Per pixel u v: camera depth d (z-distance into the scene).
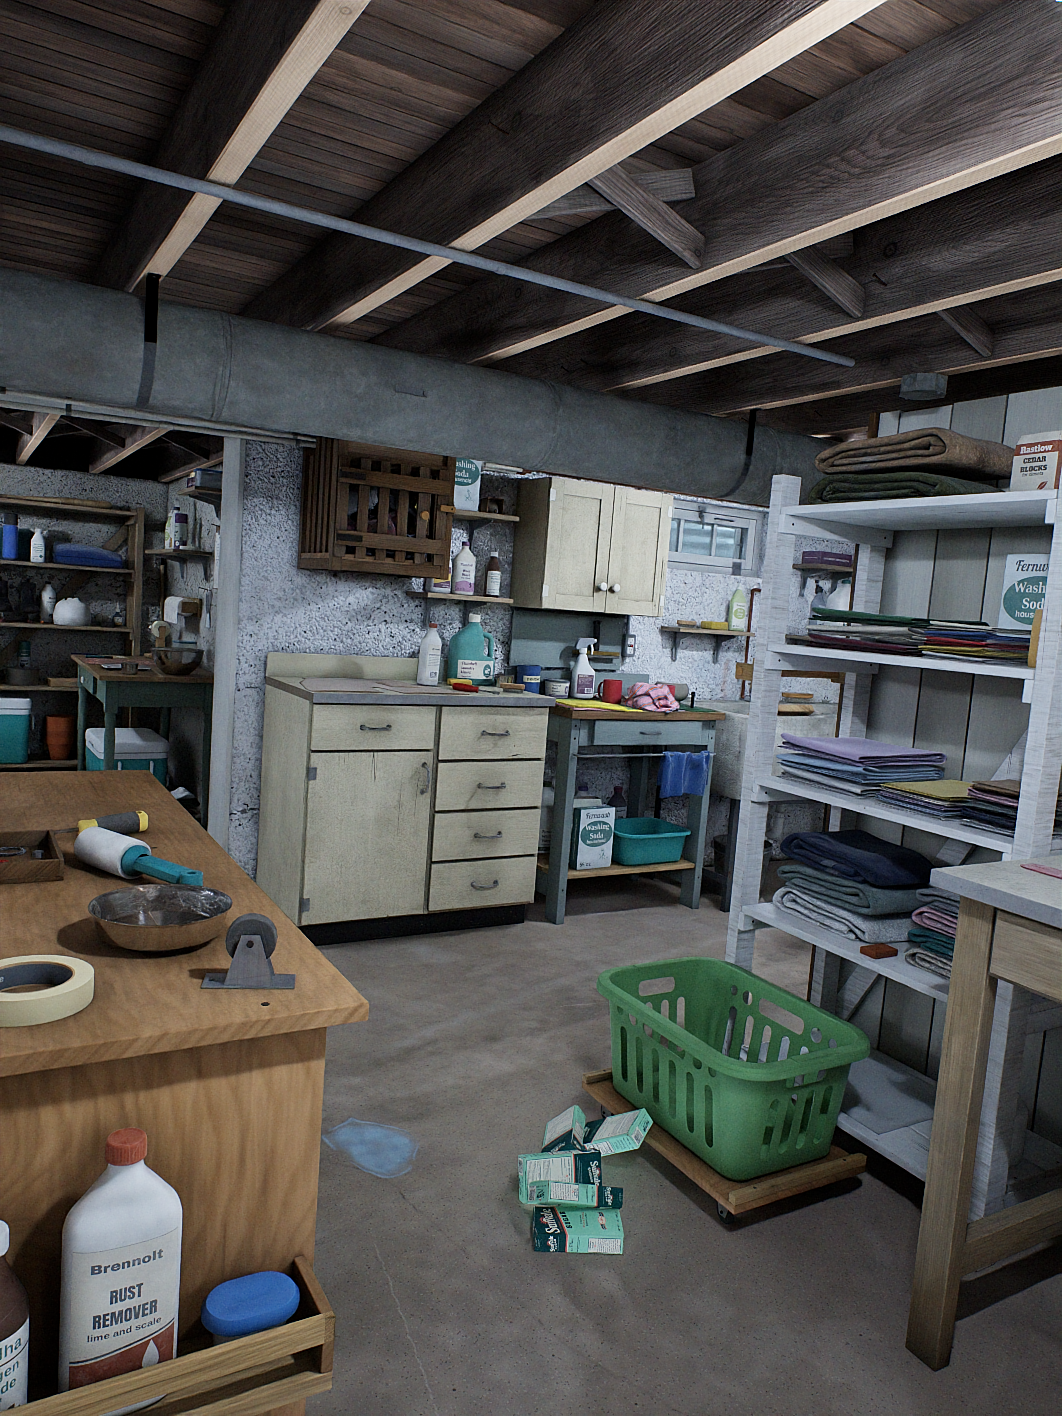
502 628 4.273
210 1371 0.862
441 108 1.631
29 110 1.750
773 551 2.485
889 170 1.400
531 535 4.108
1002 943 1.584
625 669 4.635
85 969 0.945
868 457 2.294
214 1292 0.928
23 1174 0.854
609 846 4.097
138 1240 0.840
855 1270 1.952
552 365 2.964
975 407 2.472
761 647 2.517
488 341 2.443
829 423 3.090
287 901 3.490
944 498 2.061
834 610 2.408
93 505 5.961
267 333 2.160
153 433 4.194
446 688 3.796
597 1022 3.033
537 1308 1.779
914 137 1.364
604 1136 2.217
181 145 1.663
